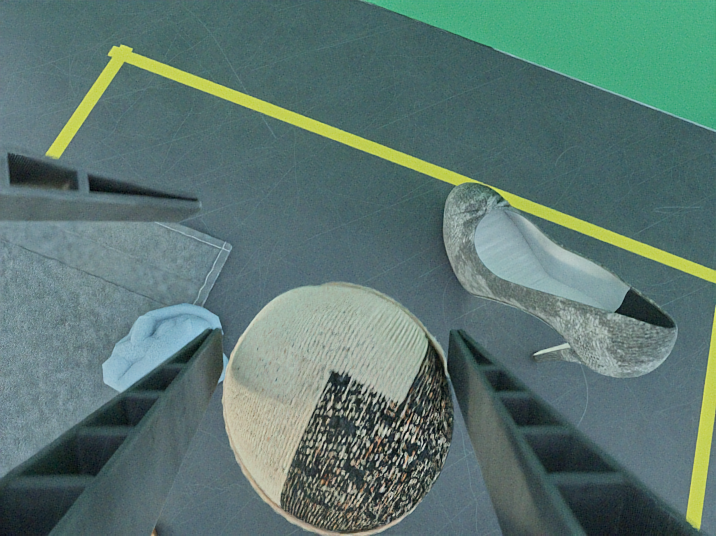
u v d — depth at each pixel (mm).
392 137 564
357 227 525
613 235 551
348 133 560
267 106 561
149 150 530
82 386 447
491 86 599
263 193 527
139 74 558
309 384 121
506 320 508
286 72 578
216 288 490
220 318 481
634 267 541
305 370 122
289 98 567
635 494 75
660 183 579
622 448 479
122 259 486
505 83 603
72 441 85
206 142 539
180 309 451
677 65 549
